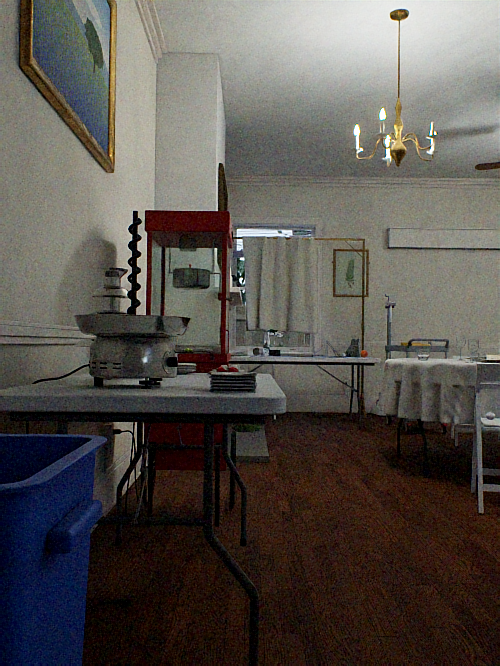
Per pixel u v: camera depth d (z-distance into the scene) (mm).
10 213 1896
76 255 2622
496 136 6521
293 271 7763
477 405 3482
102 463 3140
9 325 1854
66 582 616
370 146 6902
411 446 5468
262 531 2928
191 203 4712
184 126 4721
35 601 524
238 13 4161
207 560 2527
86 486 675
